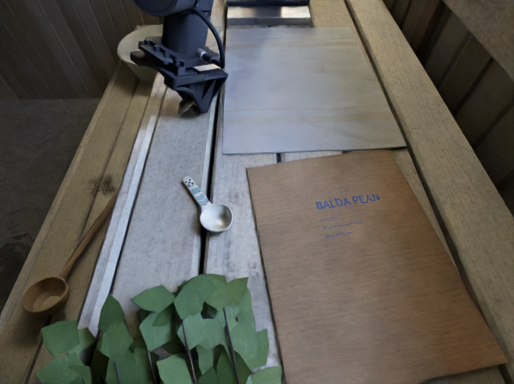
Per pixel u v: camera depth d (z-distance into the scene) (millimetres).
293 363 283
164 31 373
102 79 1892
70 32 1645
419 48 652
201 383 236
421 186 411
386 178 410
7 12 1554
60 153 1715
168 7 287
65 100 2003
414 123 487
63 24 1608
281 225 370
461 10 479
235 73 564
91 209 916
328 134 469
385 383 273
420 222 370
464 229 371
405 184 404
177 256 353
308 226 367
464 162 436
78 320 313
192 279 288
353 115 492
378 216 375
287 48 616
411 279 327
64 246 838
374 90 532
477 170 427
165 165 437
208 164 448
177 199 401
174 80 362
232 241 364
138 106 1199
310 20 739
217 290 289
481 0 436
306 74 564
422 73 570
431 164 434
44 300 740
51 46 1716
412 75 566
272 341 298
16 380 649
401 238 356
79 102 1989
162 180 420
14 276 1286
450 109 577
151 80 1261
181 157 446
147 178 422
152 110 510
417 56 668
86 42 1692
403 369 279
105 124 1138
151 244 362
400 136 462
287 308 312
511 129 439
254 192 402
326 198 391
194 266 348
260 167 428
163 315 272
